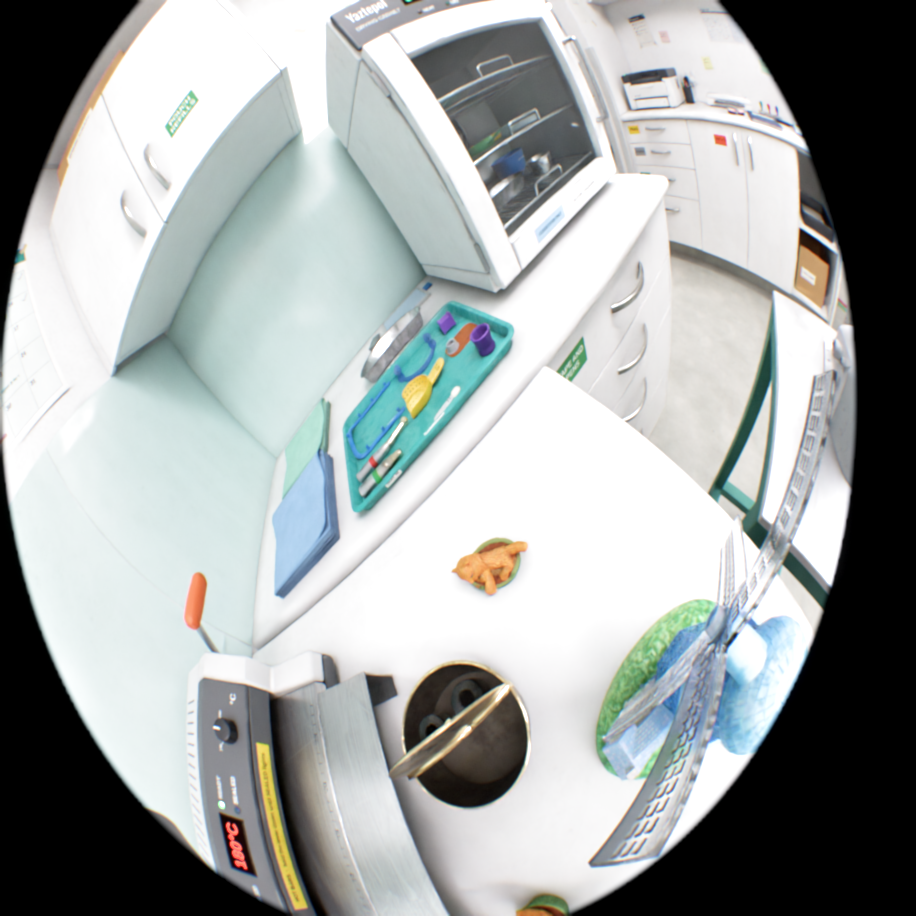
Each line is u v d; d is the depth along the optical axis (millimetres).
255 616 398
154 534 266
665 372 622
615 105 753
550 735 97
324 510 386
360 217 689
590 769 60
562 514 199
